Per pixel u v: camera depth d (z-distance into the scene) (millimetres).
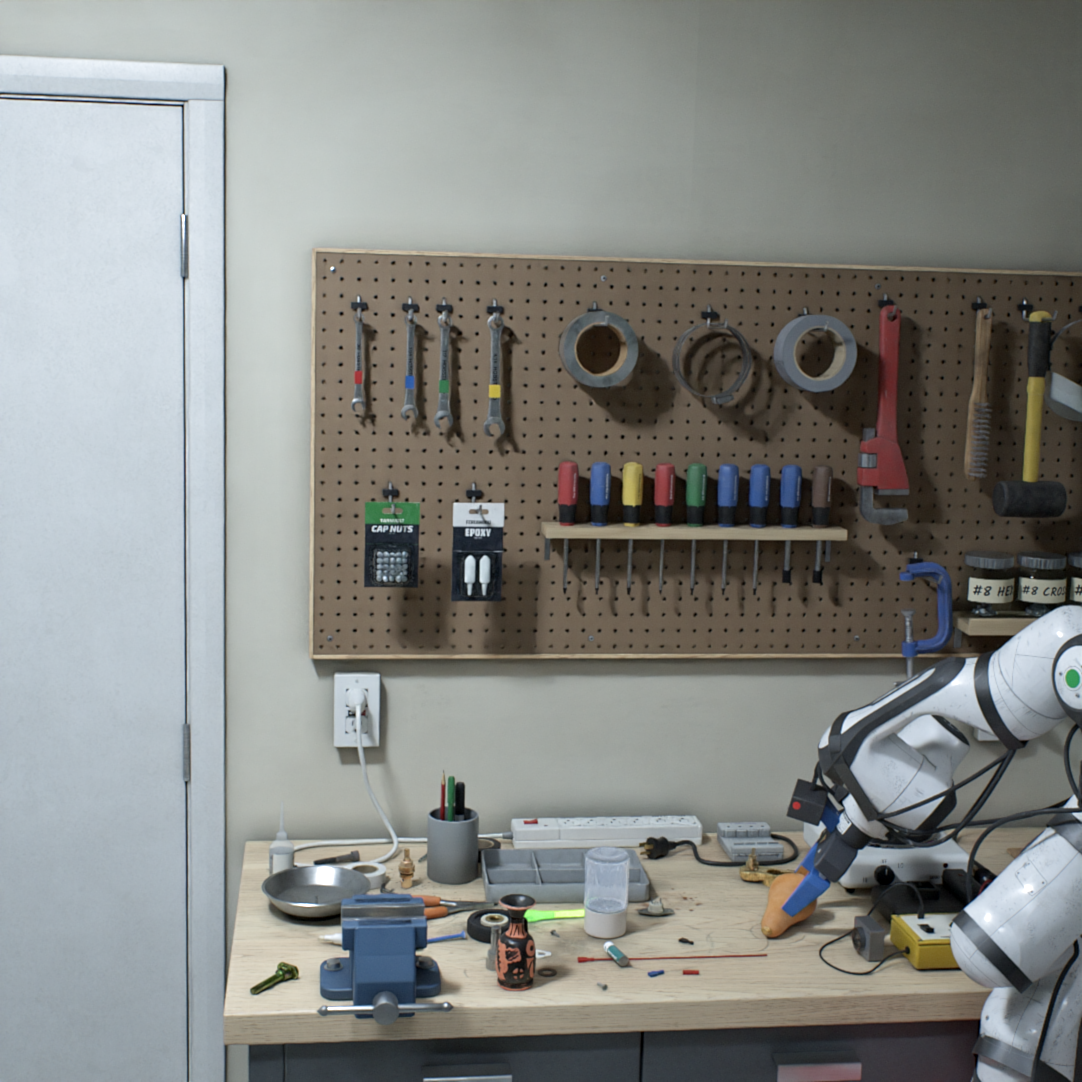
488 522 2432
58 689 2502
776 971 2135
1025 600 2582
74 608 2486
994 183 2571
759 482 2522
